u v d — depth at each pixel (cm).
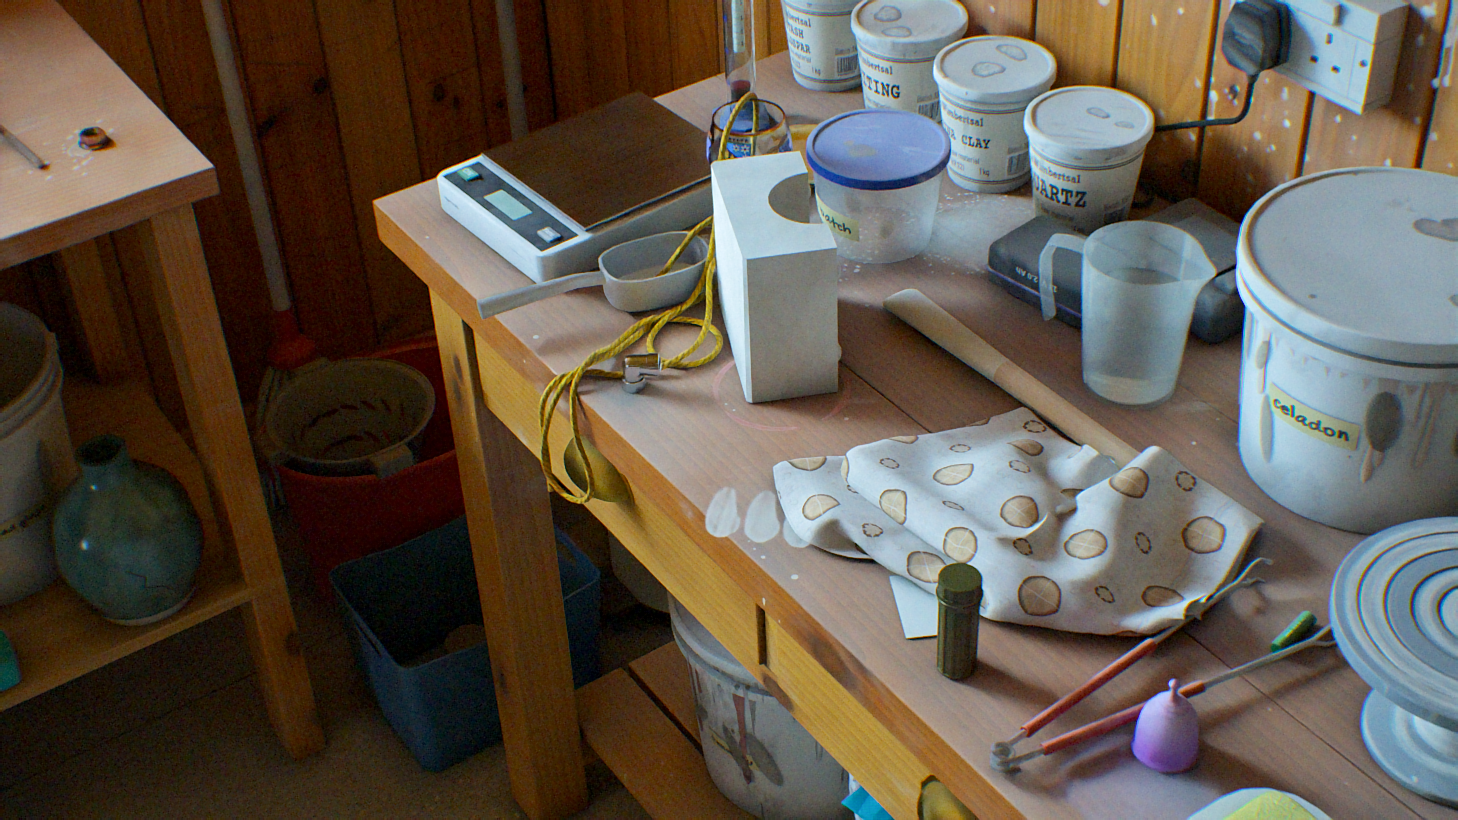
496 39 275.8
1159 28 172.4
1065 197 168.7
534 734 222.7
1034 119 168.7
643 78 260.2
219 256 267.9
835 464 149.4
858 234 170.3
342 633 261.1
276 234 271.3
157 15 245.0
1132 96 170.7
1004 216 177.6
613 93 269.6
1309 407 136.9
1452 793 121.3
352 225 277.9
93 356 254.2
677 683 232.8
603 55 267.7
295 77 260.6
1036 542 138.0
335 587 238.8
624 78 265.0
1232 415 153.3
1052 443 149.5
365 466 246.5
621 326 166.8
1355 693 129.5
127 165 190.5
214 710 251.0
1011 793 124.1
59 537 213.1
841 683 138.0
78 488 212.5
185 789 240.6
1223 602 136.8
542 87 284.6
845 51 194.0
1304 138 163.0
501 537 203.6
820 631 137.6
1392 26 148.3
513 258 173.8
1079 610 133.3
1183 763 124.4
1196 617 134.5
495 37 275.5
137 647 219.5
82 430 249.7
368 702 250.8
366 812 236.3
